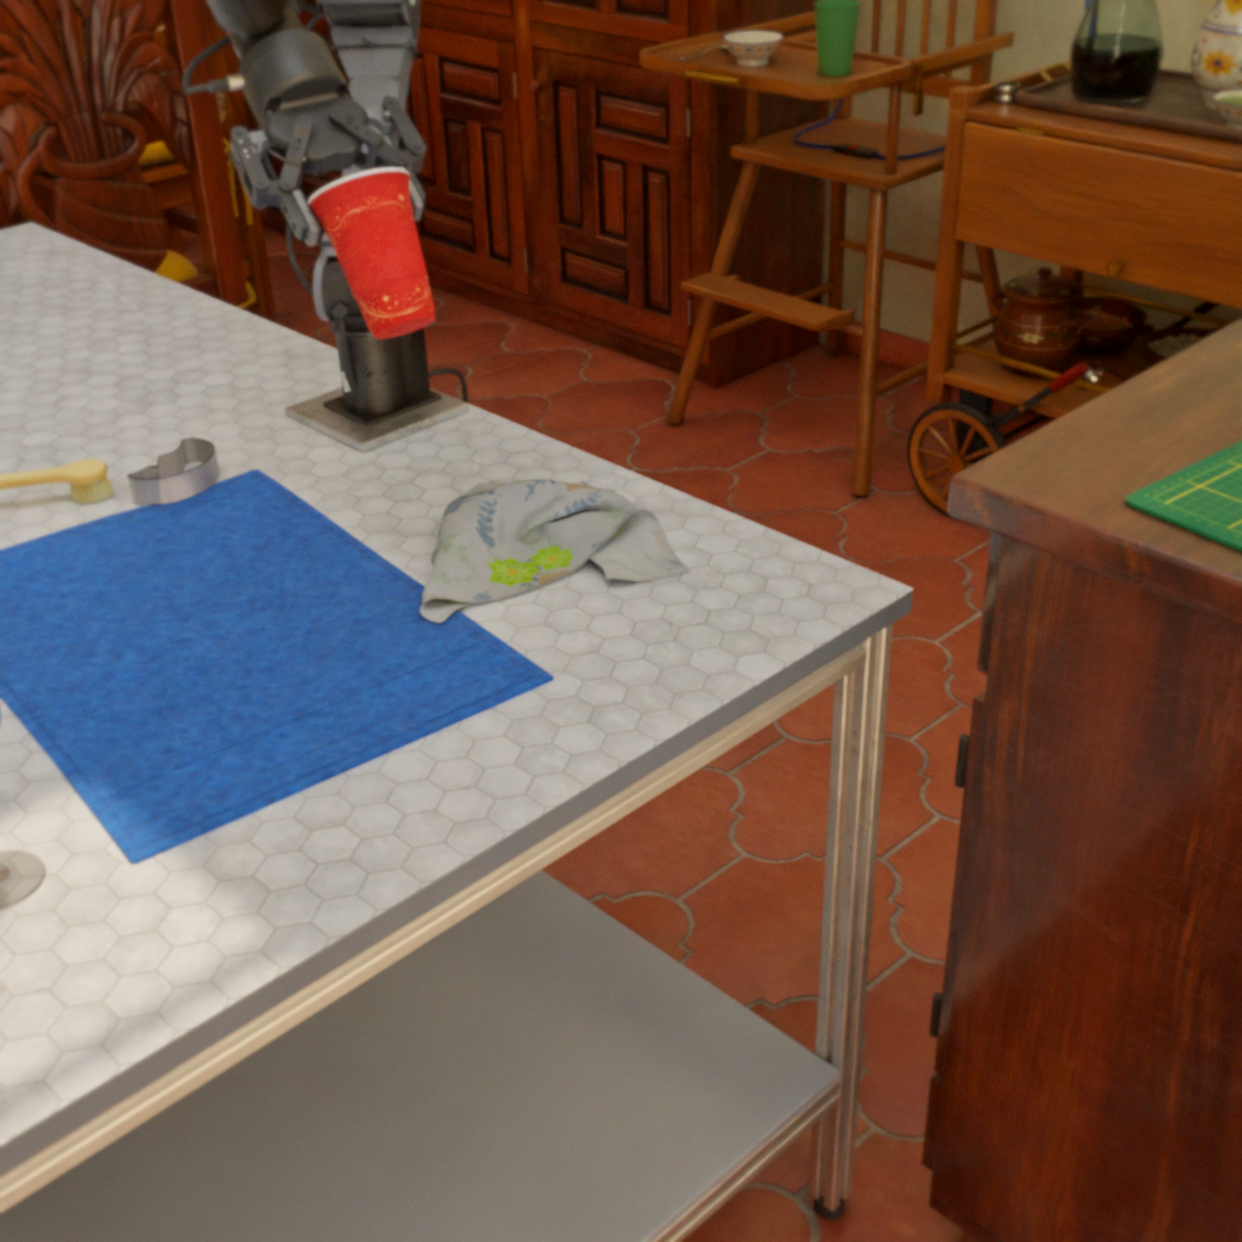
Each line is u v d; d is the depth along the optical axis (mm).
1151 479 1150
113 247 2598
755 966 1977
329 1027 1598
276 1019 946
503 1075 1536
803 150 3072
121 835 1027
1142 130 2507
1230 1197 1264
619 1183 1422
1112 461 1178
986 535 2929
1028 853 1281
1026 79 2770
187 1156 1463
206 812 1046
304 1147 1468
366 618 1255
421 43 3816
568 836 1086
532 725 1127
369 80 1548
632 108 3385
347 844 1018
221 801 1055
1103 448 1197
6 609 1285
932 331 2886
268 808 1053
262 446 1553
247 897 977
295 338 1806
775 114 3374
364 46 1537
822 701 2477
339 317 1527
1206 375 1311
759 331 3598
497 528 1341
